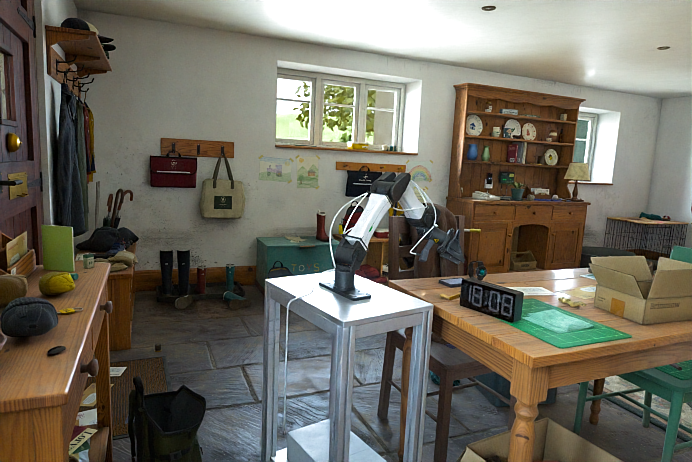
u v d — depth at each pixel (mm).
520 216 4873
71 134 2577
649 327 1325
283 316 3506
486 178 5173
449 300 1499
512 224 4853
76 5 3389
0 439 719
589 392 2521
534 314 1365
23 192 2036
